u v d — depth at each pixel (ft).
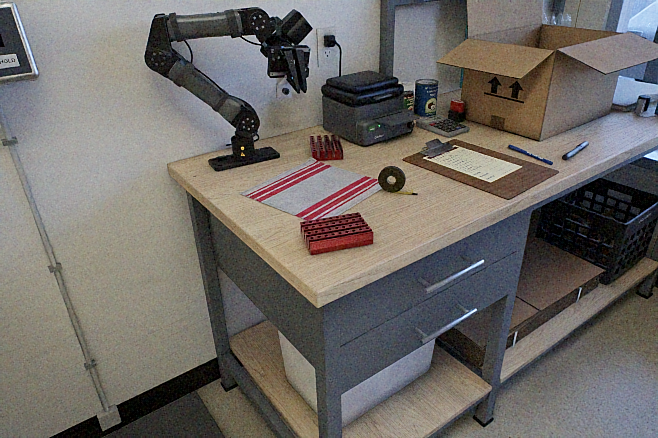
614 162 4.422
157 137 4.396
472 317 5.422
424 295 3.607
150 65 3.819
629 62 4.324
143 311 4.988
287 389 4.971
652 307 6.848
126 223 4.530
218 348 5.451
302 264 3.021
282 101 5.009
